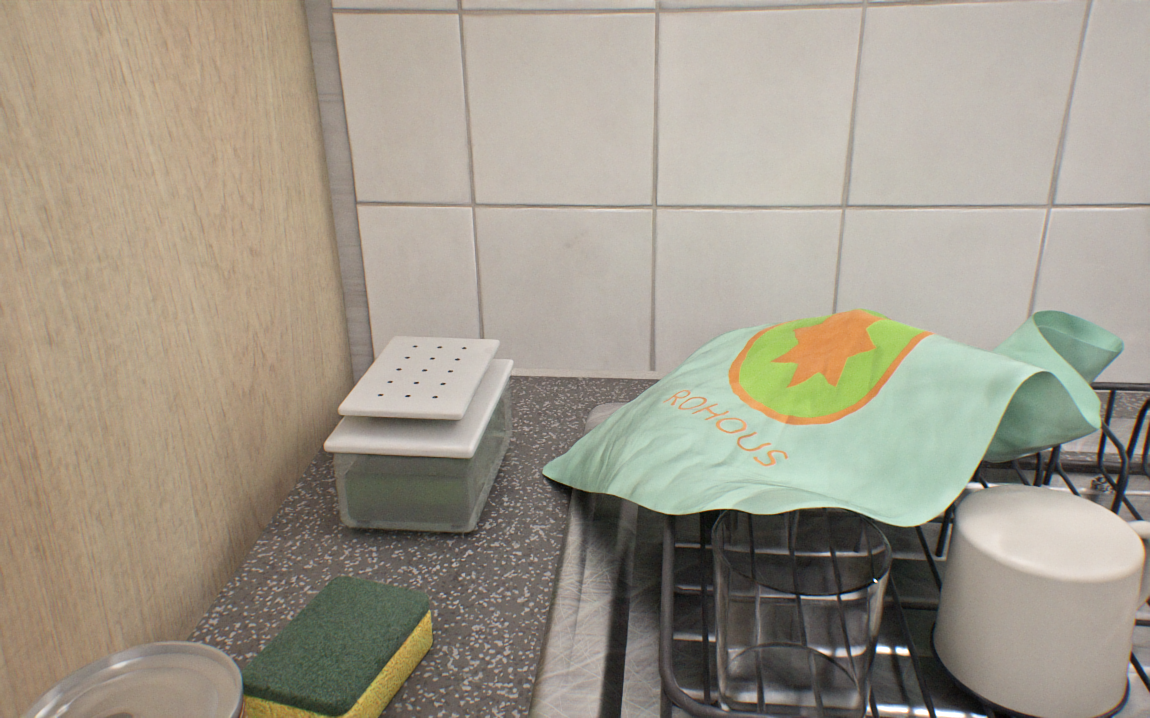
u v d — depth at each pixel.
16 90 0.475
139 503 0.581
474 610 0.607
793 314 0.867
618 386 0.881
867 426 0.586
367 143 0.845
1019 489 0.540
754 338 0.720
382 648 0.530
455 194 0.854
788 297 0.861
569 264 0.869
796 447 0.603
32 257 0.486
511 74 0.811
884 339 0.619
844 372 0.632
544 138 0.829
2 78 0.466
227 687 0.400
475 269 0.880
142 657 0.418
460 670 0.561
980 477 0.707
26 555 0.488
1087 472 0.750
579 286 0.876
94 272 0.533
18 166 0.476
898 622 0.599
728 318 0.874
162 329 0.600
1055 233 0.821
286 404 0.783
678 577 0.638
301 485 0.742
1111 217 0.812
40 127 0.491
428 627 0.569
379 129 0.839
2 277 0.466
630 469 0.618
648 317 0.881
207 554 0.664
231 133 0.684
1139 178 0.799
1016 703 0.505
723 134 0.814
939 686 0.553
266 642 0.587
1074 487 0.694
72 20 0.516
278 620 0.604
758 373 0.680
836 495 0.551
